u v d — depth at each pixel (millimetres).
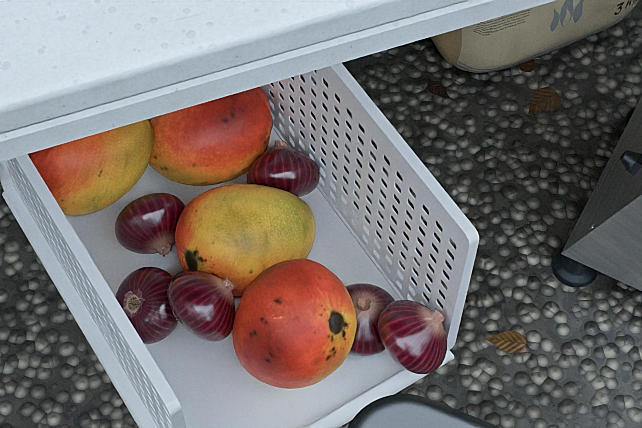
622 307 1314
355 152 1223
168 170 1321
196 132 1295
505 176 1400
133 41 550
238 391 1248
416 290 1257
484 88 1465
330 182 1337
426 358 1185
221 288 1203
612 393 1262
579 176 1401
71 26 554
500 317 1306
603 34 1511
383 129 1134
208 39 551
